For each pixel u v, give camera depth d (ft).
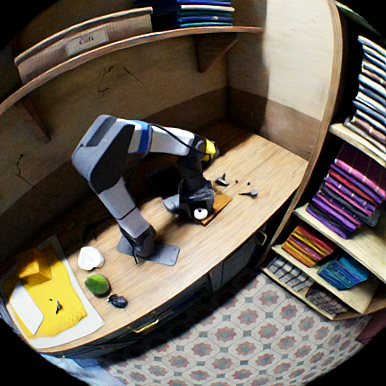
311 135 2.460
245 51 2.301
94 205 2.440
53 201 2.175
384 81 0.601
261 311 3.458
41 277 1.528
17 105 0.814
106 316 1.442
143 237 1.619
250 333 3.099
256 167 2.644
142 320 1.763
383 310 1.861
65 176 2.145
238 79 2.802
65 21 0.911
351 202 1.416
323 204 1.741
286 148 2.995
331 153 2.068
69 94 1.612
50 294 1.504
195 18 1.174
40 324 1.133
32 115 1.105
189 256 1.899
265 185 2.421
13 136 1.350
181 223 2.171
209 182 2.139
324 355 1.965
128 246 1.977
